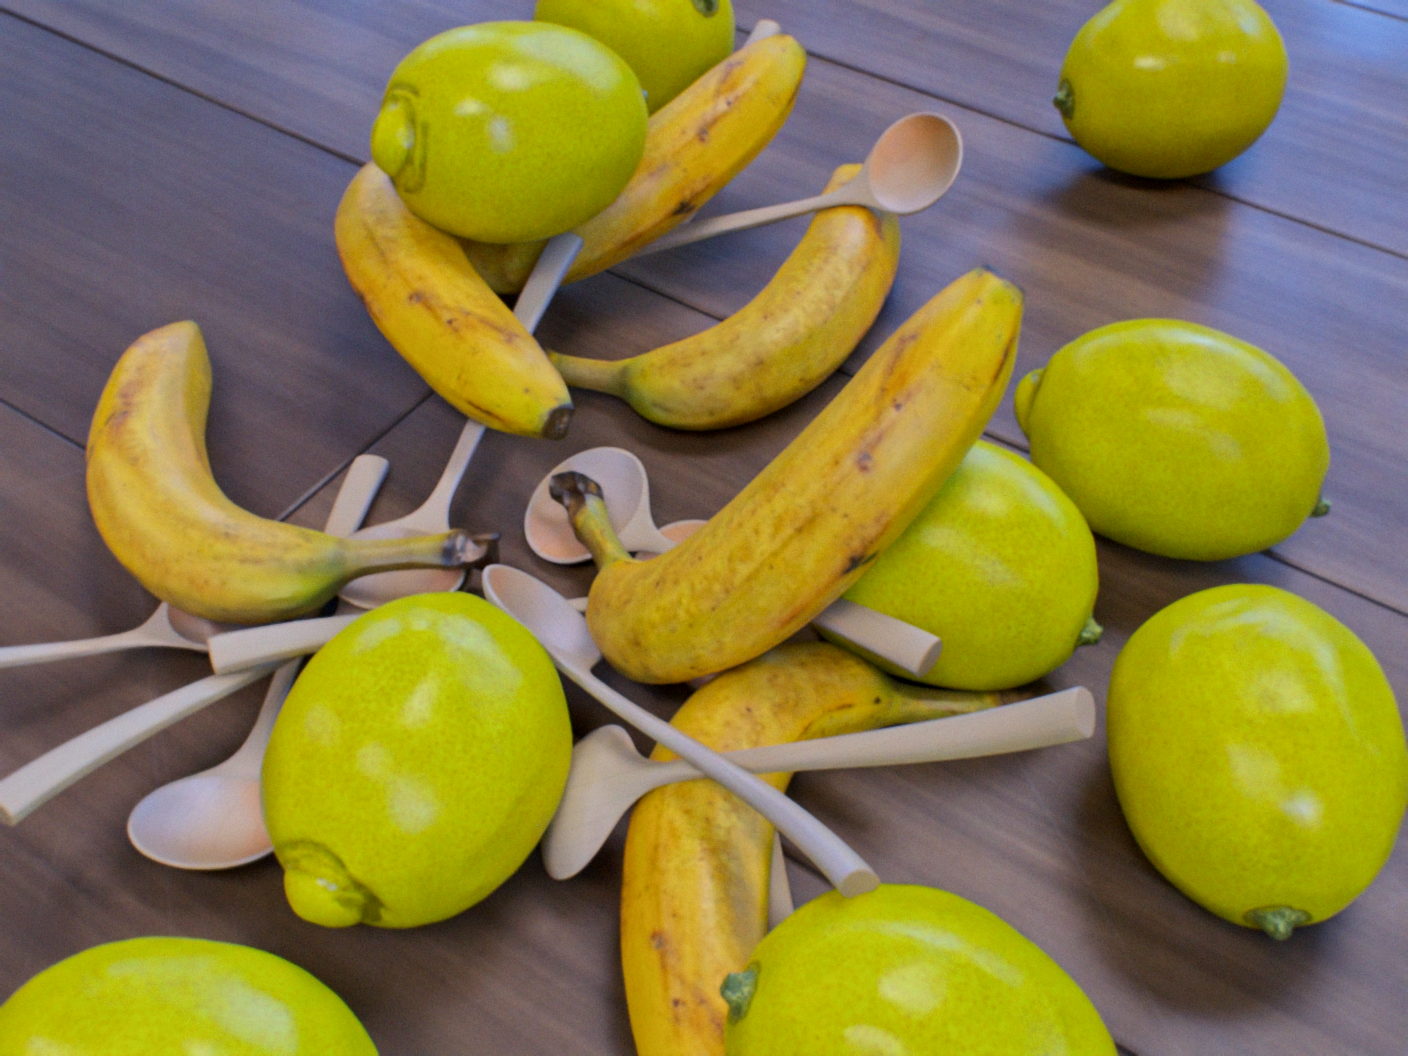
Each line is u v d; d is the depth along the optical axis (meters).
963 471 0.422
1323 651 0.385
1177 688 0.387
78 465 0.534
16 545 0.508
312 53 0.716
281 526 0.462
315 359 0.571
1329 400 0.552
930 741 0.358
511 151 0.487
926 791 0.442
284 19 0.737
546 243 0.559
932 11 0.739
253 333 0.581
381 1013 0.397
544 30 0.505
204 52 0.717
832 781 0.444
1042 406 0.482
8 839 0.433
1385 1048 0.390
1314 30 0.725
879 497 0.391
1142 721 0.393
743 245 0.616
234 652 0.429
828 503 0.391
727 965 0.368
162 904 0.419
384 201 0.526
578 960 0.407
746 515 0.403
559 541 0.505
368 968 0.406
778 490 0.399
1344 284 0.597
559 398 0.487
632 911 0.385
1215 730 0.376
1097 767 0.447
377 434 0.544
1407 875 0.423
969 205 0.633
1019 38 0.722
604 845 0.431
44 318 0.588
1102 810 0.437
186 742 0.455
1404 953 0.407
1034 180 0.645
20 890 0.422
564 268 0.544
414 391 0.558
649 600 0.420
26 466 0.534
